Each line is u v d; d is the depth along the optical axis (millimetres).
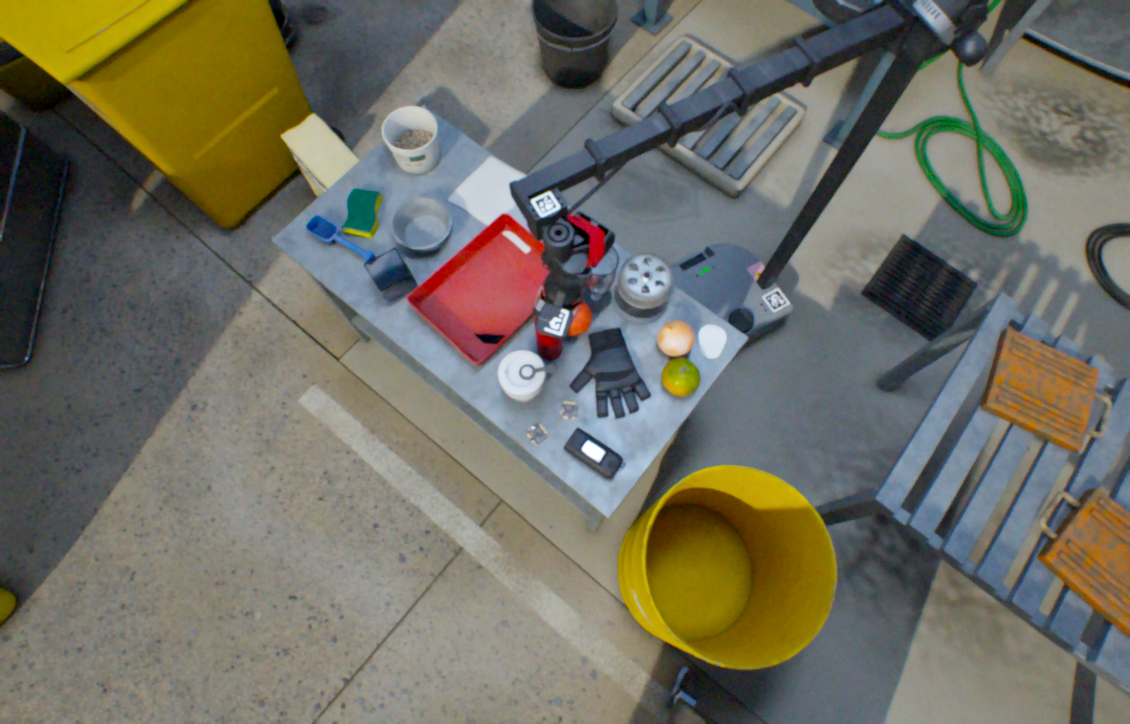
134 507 1861
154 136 1656
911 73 1146
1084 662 1237
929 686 1742
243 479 1899
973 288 2172
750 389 2030
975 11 840
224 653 1733
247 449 1930
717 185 2263
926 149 2364
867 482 1937
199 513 1861
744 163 2239
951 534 1285
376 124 2346
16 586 1781
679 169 2308
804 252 2203
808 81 1033
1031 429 1344
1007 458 1339
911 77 1162
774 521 1534
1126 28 2275
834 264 2189
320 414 1972
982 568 1261
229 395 1986
